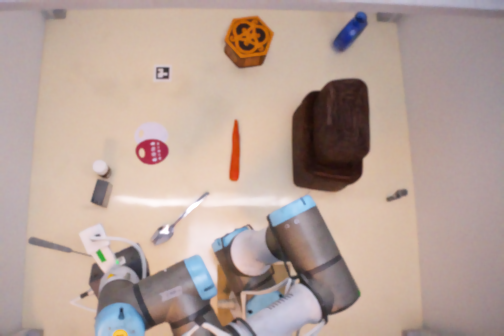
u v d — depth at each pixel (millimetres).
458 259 803
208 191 986
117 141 1007
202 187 988
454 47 811
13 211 897
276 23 1062
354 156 739
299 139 896
